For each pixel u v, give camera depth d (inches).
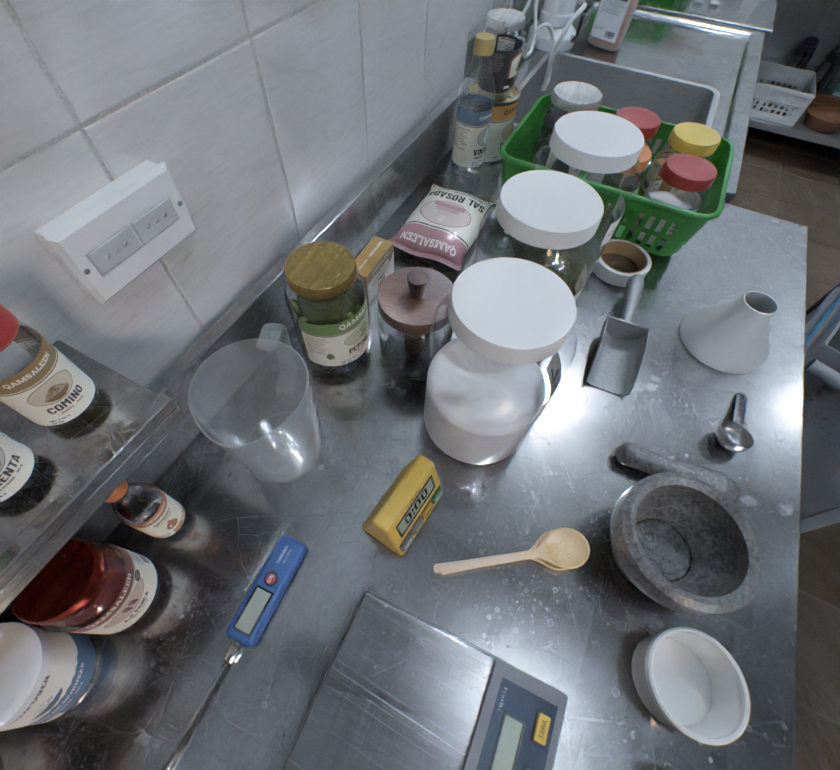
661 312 26.60
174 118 15.38
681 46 49.90
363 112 25.55
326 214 24.92
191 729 15.26
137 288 16.86
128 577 15.29
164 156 15.63
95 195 13.86
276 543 18.34
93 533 17.96
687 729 14.19
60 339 14.99
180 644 16.63
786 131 94.05
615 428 22.16
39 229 12.91
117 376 14.01
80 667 15.29
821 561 52.38
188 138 16.18
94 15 12.09
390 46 25.25
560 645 16.90
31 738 15.03
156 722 15.34
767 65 97.50
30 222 12.76
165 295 18.19
